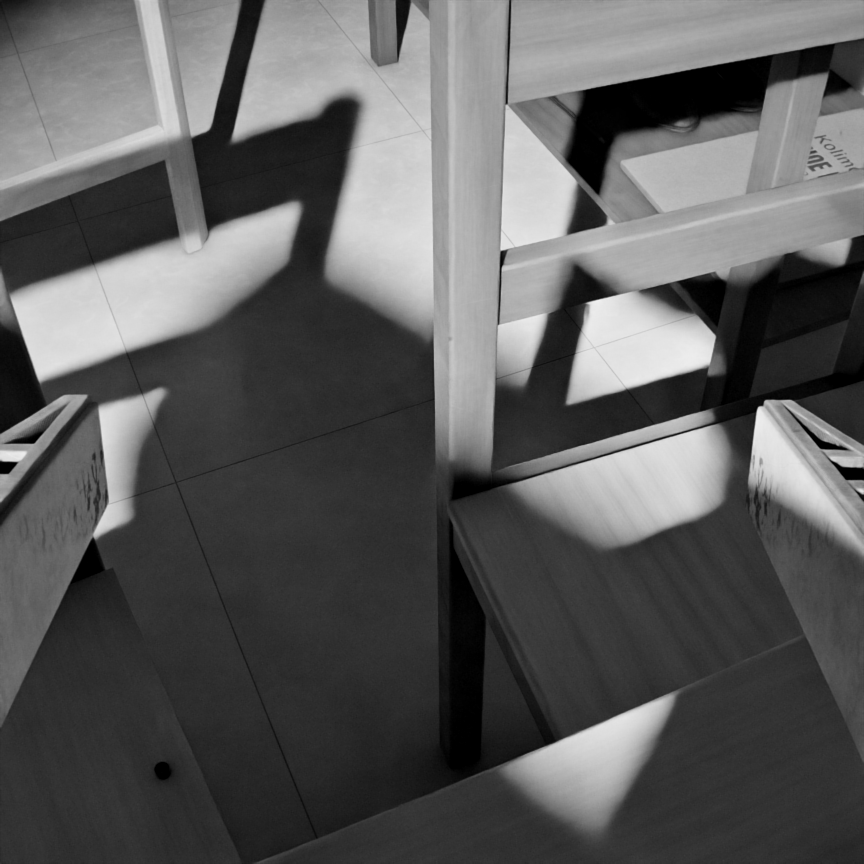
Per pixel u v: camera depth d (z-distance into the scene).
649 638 0.806
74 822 0.717
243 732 1.257
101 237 1.844
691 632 0.808
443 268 0.750
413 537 1.435
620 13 0.656
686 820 0.403
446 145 0.676
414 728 1.259
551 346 1.661
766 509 0.162
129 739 0.756
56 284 1.768
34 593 0.139
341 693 1.289
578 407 1.580
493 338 0.793
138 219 1.874
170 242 1.832
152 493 1.486
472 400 0.830
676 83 1.692
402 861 0.395
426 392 1.602
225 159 1.984
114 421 1.572
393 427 1.559
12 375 0.701
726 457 0.917
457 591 0.991
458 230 0.717
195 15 2.337
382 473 1.505
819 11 0.702
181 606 1.369
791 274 1.436
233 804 1.200
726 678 0.442
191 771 0.741
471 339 0.787
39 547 0.141
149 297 1.743
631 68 0.686
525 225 1.850
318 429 1.558
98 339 1.682
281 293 1.745
